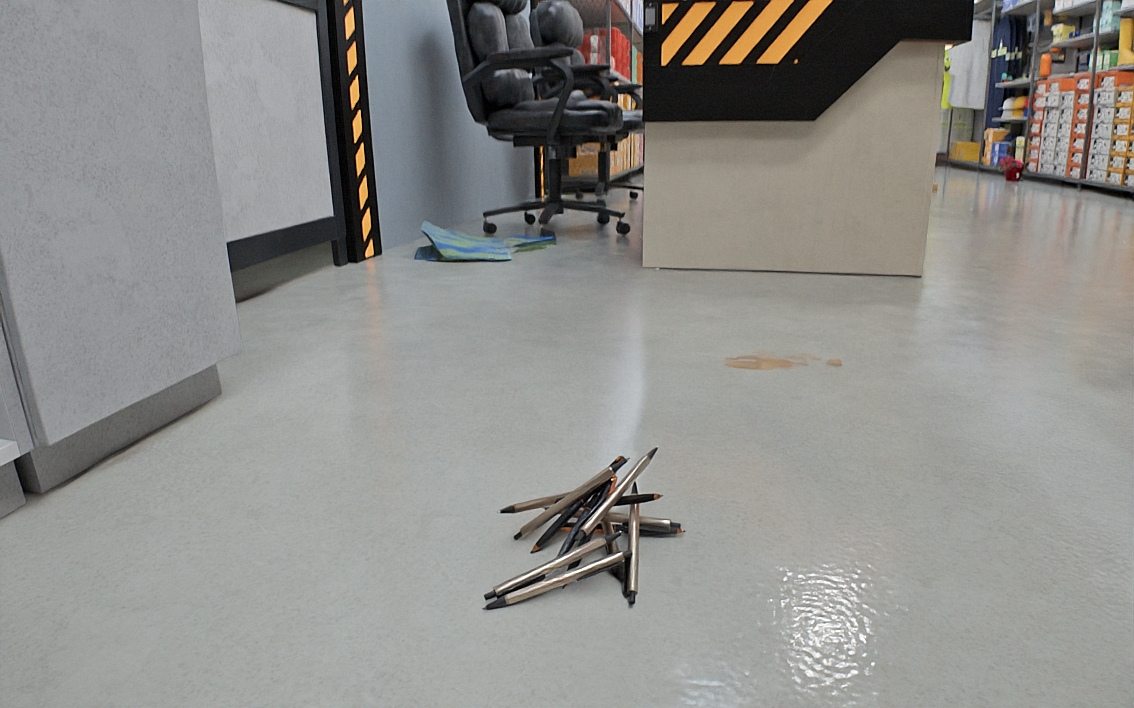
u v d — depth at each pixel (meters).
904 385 1.013
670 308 1.489
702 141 1.805
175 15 0.810
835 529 0.645
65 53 0.658
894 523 0.651
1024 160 5.981
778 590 0.560
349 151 2.004
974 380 1.025
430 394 1.009
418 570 0.595
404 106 2.412
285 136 1.667
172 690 0.448
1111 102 4.474
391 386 1.044
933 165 1.692
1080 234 2.607
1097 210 3.563
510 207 2.658
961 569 0.573
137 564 0.593
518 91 2.549
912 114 1.667
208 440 0.857
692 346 1.219
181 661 0.477
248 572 0.589
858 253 1.799
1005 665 0.457
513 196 3.805
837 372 1.075
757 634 0.509
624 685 0.463
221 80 1.404
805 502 0.696
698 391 1.005
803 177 1.774
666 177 1.853
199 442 0.851
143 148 0.783
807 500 0.700
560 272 1.904
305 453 0.822
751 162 1.793
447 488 0.737
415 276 1.878
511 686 0.464
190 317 0.883
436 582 0.579
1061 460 0.758
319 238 1.842
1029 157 5.924
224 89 1.417
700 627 0.519
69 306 0.693
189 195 0.868
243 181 1.508
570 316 1.435
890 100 1.669
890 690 0.445
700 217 1.865
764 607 0.539
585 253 2.209
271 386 1.049
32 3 0.608
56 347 0.679
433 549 0.626
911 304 1.495
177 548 0.621
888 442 0.826
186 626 0.515
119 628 0.507
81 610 0.525
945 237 2.480
